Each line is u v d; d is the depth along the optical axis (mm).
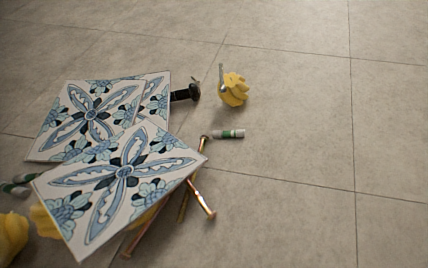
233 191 321
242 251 277
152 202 250
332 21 578
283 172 338
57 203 249
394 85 444
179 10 607
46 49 508
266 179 331
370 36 540
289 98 424
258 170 340
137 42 524
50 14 593
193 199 314
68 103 383
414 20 581
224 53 502
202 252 276
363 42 526
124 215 238
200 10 608
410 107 412
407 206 309
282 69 471
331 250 278
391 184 327
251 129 383
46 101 418
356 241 285
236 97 377
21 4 622
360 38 535
